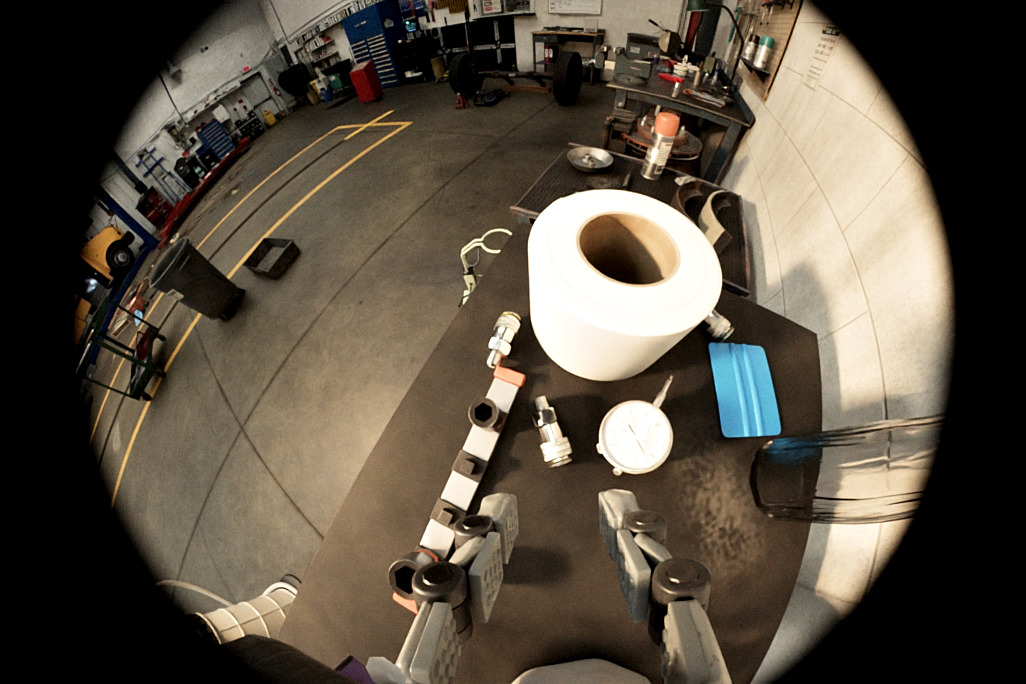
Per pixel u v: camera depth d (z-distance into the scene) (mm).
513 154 2330
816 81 313
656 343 156
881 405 155
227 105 4657
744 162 861
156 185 3742
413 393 247
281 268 1819
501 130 2673
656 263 206
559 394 236
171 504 881
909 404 114
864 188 223
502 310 285
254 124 5614
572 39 3346
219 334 1592
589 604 147
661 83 1055
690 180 645
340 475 1067
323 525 944
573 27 3155
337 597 151
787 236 482
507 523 74
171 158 3839
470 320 282
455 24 3750
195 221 3180
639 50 2761
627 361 186
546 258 178
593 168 687
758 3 580
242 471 1059
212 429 1187
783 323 246
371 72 3941
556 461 189
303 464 1093
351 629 136
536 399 219
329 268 1771
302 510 975
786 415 197
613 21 2808
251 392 1312
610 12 2687
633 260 233
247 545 845
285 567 815
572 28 3104
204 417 1231
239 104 5012
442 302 1511
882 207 185
